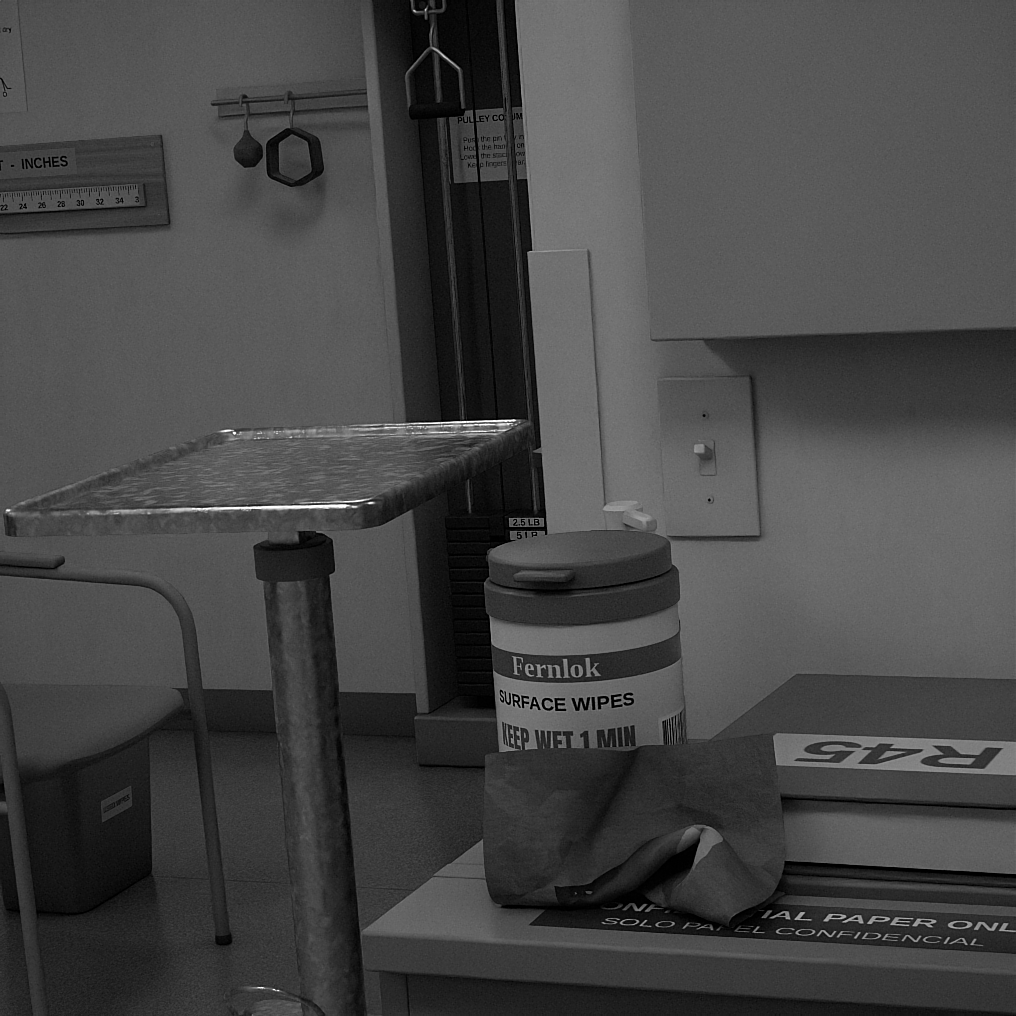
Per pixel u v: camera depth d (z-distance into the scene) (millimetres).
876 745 1617
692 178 1706
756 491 1812
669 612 1619
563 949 1442
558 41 1812
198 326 5828
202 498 3314
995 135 1627
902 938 1407
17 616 6148
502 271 5496
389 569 5756
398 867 4829
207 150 5741
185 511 3151
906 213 1657
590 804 1511
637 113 1712
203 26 5690
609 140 1811
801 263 1688
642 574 1598
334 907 3541
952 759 1572
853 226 1671
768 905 1479
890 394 1768
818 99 1665
